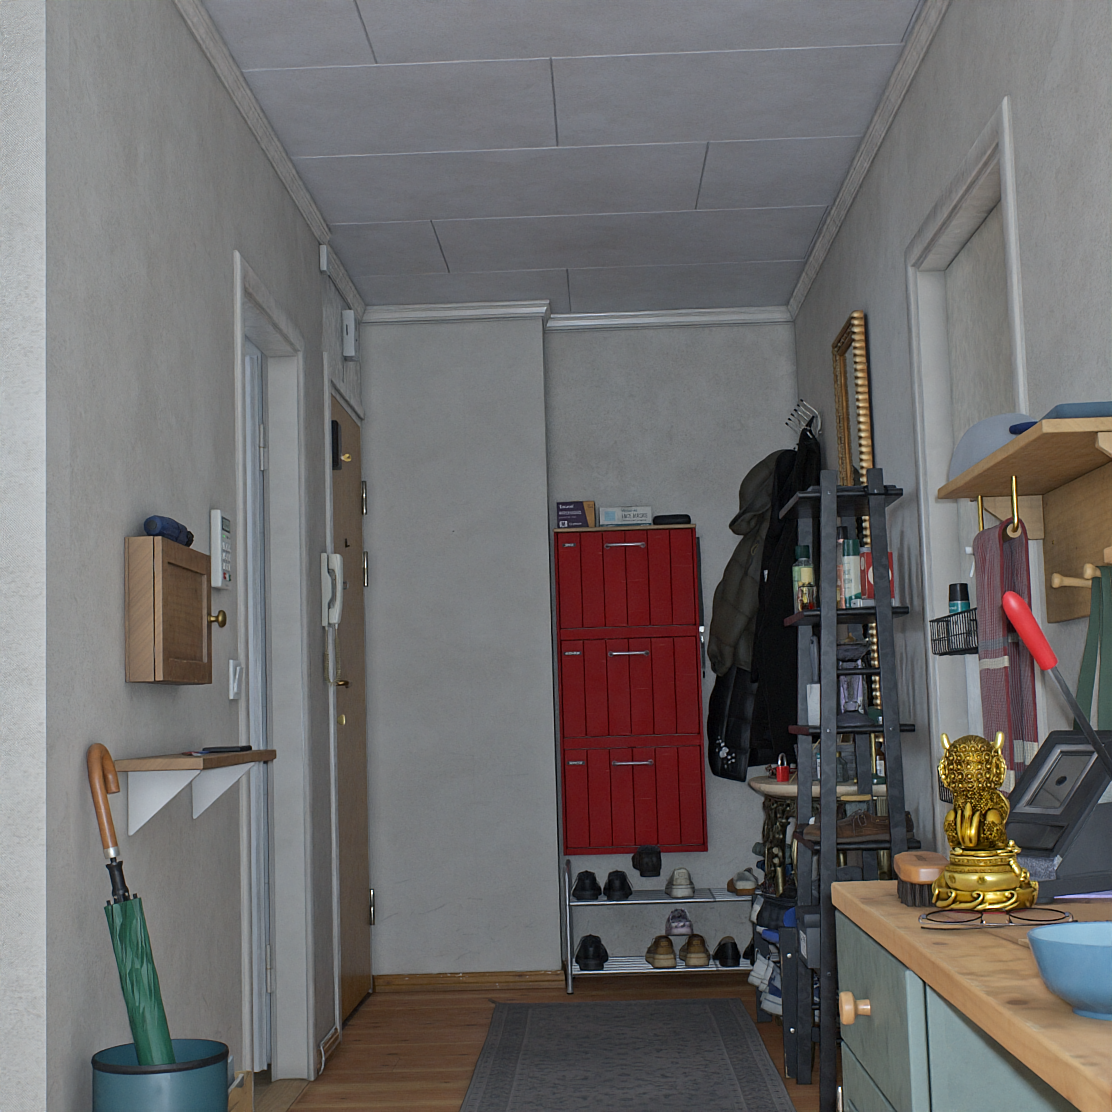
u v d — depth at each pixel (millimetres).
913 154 3845
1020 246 2924
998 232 3331
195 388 3373
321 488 4888
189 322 3341
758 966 4854
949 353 3823
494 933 5779
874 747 4316
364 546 5922
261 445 4526
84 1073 2522
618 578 5926
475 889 5795
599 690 5890
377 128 4179
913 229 3874
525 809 5817
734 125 4235
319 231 4923
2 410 2446
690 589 5915
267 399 4546
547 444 6161
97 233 2732
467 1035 4929
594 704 5886
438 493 5933
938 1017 1518
